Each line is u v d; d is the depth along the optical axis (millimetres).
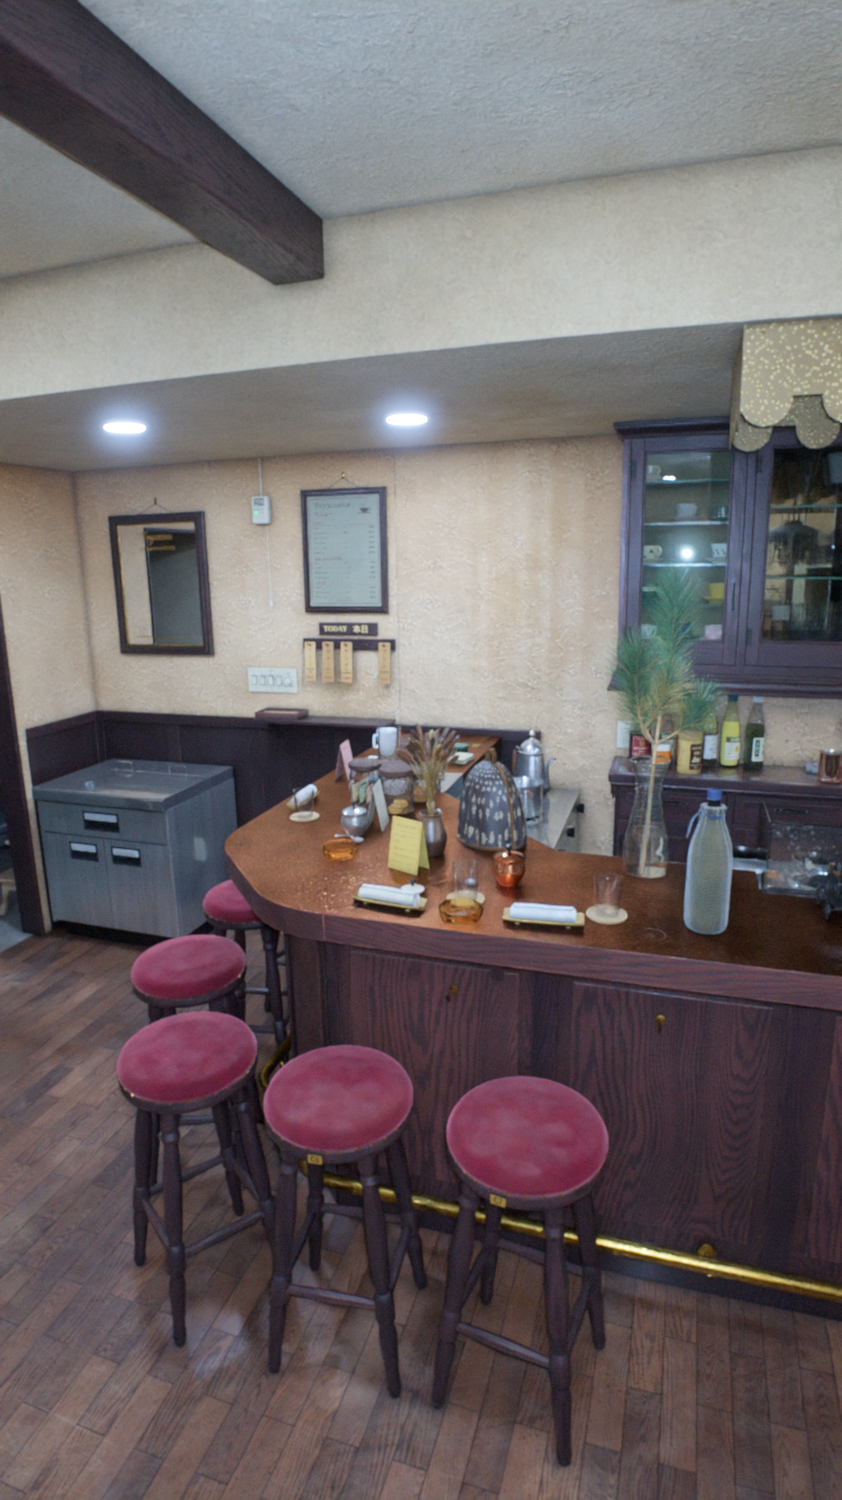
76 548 4081
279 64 1258
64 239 1925
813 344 1645
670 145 1536
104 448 3265
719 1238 1913
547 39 1206
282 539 3744
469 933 1705
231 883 2836
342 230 1864
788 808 3029
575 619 3410
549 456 3297
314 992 2220
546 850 2174
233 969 2267
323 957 2093
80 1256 2093
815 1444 1584
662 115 1427
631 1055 1880
